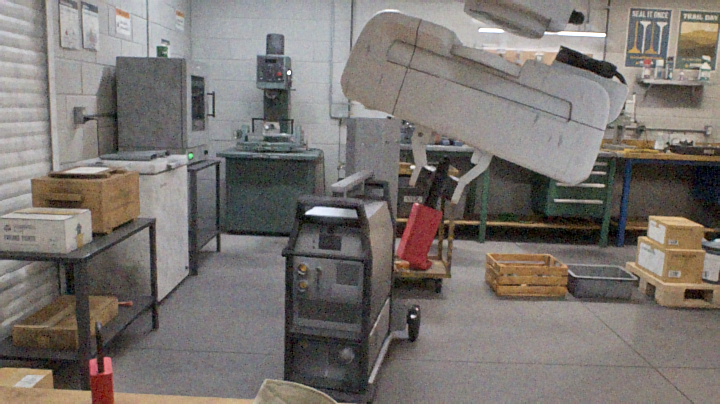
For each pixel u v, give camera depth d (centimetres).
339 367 216.8
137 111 385.5
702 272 364.6
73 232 223.8
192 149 404.3
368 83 44.0
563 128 40.5
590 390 249.1
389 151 273.7
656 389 251.1
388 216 254.0
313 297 214.2
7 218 217.5
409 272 368.3
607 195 515.0
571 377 261.2
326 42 562.9
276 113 552.4
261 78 512.2
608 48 558.3
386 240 242.8
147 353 271.8
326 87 570.0
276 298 356.8
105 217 248.9
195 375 251.7
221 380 248.0
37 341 230.4
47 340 230.1
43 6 293.5
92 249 227.3
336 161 582.4
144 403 55.6
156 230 323.5
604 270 401.1
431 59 42.7
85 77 351.4
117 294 328.8
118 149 404.8
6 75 264.7
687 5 549.8
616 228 534.1
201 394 235.3
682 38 554.8
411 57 43.1
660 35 554.8
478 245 516.3
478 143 42.3
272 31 561.6
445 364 271.4
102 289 328.4
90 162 316.5
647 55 558.3
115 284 327.8
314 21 559.3
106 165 276.3
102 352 51.9
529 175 581.3
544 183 532.0
